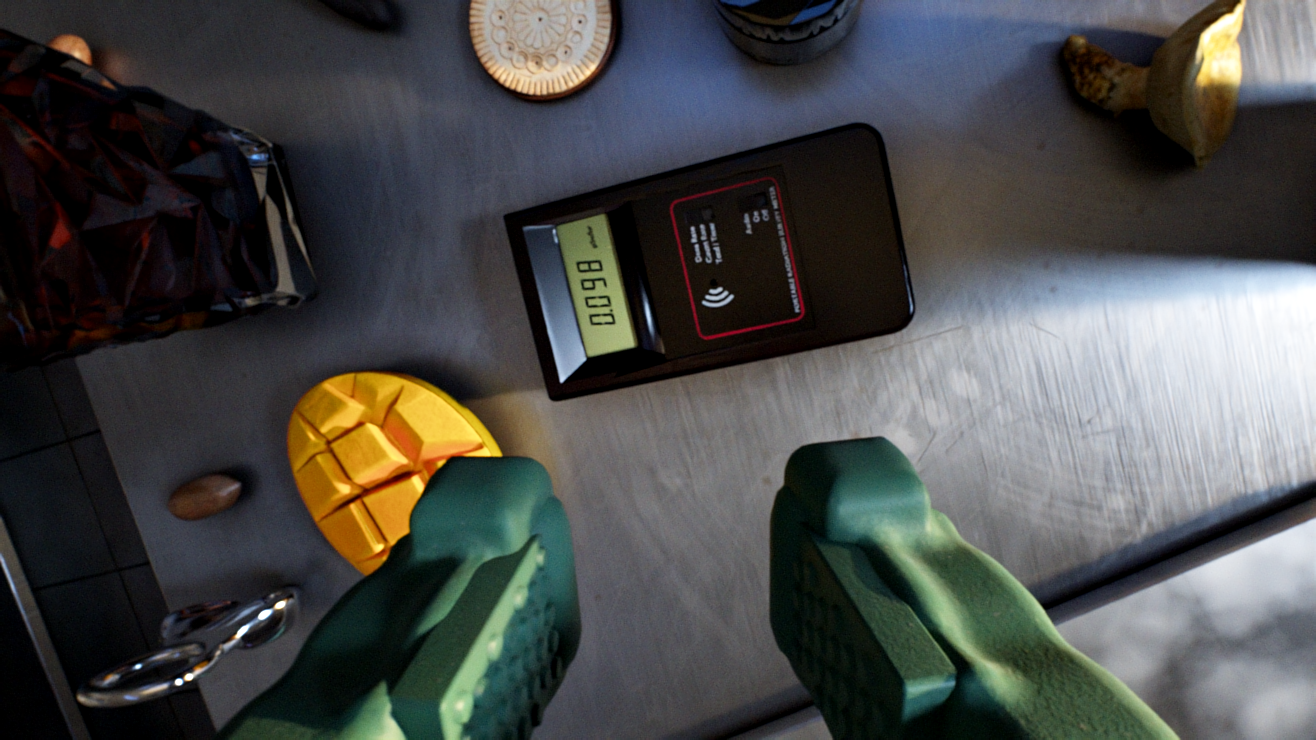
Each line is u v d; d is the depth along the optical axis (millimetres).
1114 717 59
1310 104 262
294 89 336
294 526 375
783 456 321
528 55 304
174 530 390
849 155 267
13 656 1327
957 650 67
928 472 310
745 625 337
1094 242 284
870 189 268
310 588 380
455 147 326
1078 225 284
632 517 339
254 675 396
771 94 297
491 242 330
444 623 74
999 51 279
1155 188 276
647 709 354
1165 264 280
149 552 396
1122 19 269
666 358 295
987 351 298
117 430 387
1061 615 299
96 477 1520
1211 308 279
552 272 300
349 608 79
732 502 329
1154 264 281
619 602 347
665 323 293
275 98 338
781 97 297
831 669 81
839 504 84
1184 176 274
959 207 291
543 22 301
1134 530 298
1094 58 259
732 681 343
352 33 326
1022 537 307
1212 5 236
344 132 335
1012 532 308
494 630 75
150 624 1558
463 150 325
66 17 352
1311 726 284
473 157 325
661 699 352
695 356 290
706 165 278
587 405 334
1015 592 76
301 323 355
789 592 94
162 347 373
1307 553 274
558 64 302
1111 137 276
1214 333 281
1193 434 288
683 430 328
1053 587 308
